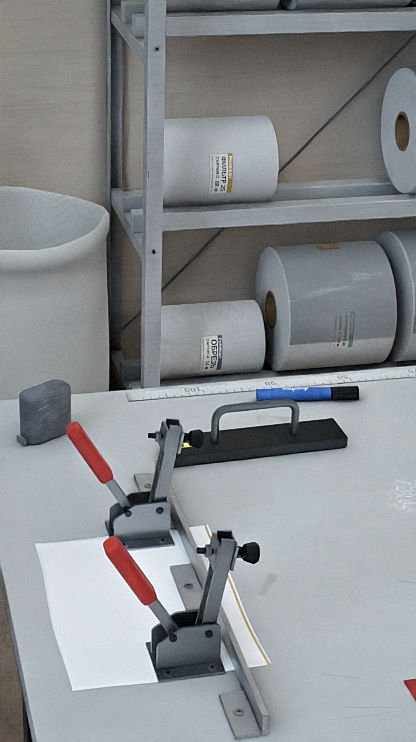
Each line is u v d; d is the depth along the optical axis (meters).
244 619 1.415
